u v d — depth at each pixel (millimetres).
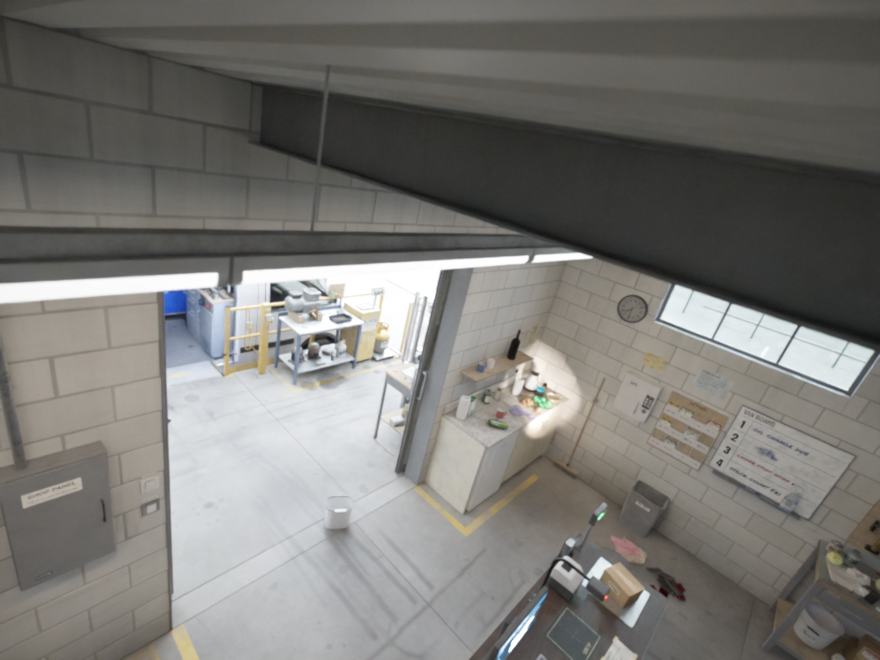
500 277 4068
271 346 6404
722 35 298
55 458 1904
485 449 4091
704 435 4263
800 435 3750
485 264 1543
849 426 3537
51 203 1579
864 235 719
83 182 1619
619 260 956
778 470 3895
